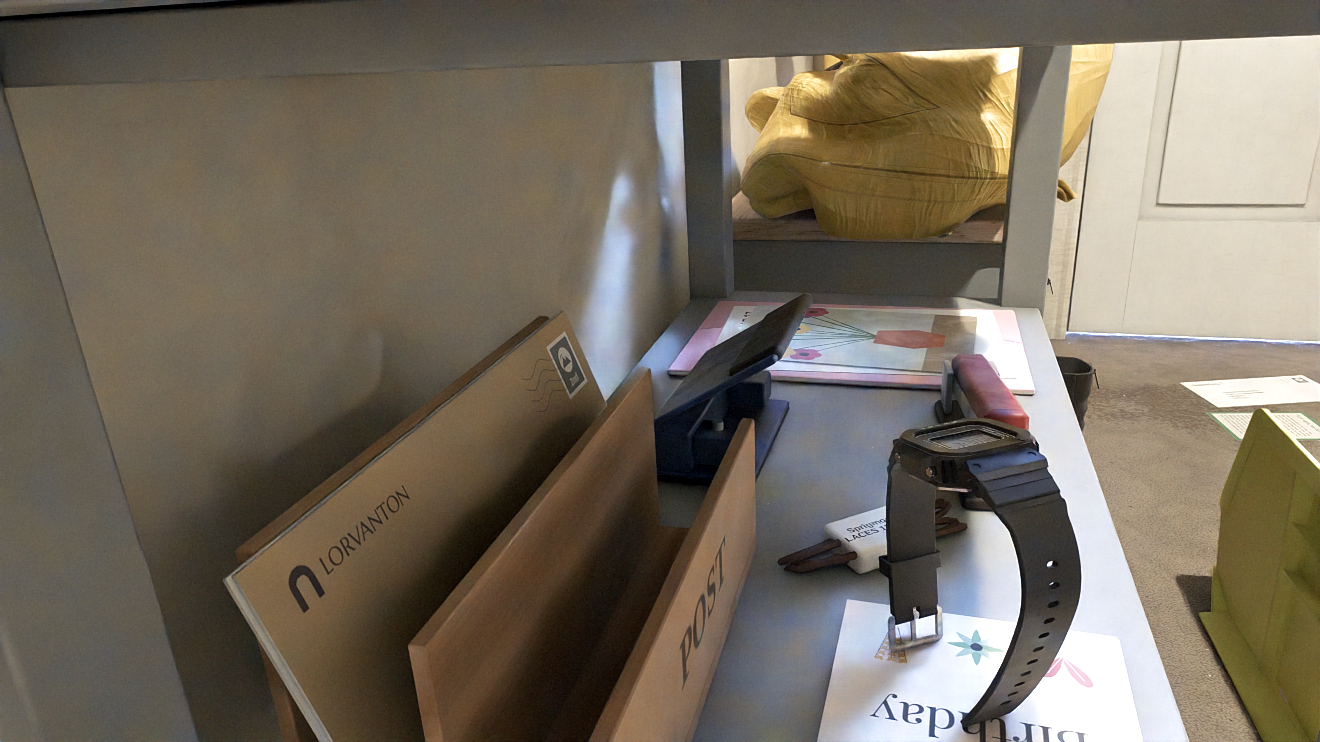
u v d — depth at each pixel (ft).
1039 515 0.878
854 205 2.656
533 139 1.762
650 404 1.333
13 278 0.565
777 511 1.493
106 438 0.637
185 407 0.955
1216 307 5.691
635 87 2.354
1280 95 5.208
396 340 1.336
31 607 0.588
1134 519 3.848
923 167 2.572
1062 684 1.072
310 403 1.153
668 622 0.889
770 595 1.276
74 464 0.613
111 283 0.860
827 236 2.867
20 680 0.586
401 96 1.315
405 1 0.467
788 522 1.459
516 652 0.914
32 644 0.590
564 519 1.023
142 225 0.891
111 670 0.651
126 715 0.665
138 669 0.674
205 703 1.006
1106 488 4.105
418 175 1.370
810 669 1.127
